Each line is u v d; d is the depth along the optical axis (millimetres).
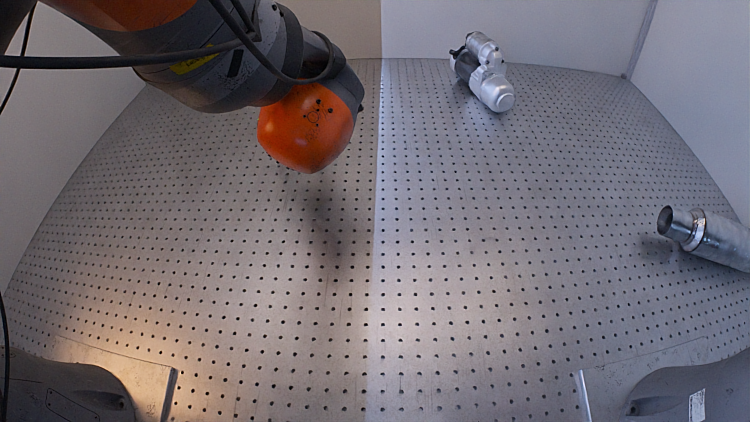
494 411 380
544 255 539
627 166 688
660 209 593
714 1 515
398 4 915
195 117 874
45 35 561
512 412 376
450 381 413
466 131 775
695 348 374
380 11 934
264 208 632
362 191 653
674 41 732
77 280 516
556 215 597
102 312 475
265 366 433
